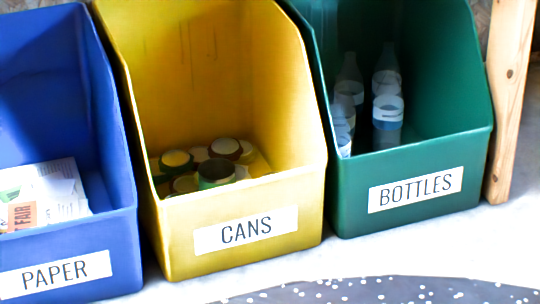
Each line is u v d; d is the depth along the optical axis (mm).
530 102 2395
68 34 2000
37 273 1772
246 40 2150
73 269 1794
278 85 2029
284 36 1935
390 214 1991
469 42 1978
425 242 1983
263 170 2178
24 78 2020
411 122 2311
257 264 1937
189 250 1861
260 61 2108
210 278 1906
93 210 2072
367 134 2285
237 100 2229
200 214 1824
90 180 2156
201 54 2134
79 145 2146
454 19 2017
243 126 2272
